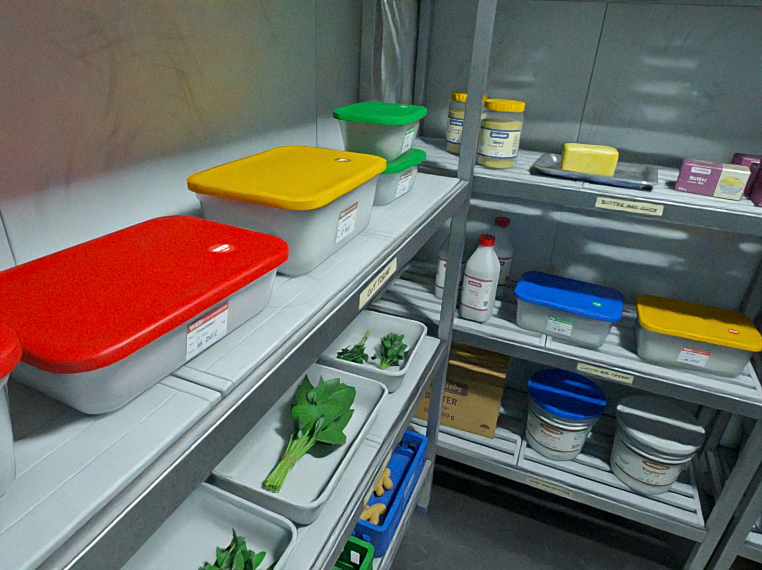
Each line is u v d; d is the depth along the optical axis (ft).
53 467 1.138
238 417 1.392
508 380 6.105
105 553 1.027
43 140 1.717
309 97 3.243
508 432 5.270
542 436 4.887
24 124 1.649
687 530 4.368
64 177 1.816
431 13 4.661
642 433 4.414
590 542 5.044
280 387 1.588
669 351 4.045
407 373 3.810
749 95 4.130
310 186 2.010
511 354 4.340
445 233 5.652
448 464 5.871
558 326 4.284
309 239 2.013
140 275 1.489
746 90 4.125
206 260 1.606
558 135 4.802
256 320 1.750
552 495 5.544
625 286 5.126
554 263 5.312
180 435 1.272
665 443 4.317
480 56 3.281
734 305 4.806
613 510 4.580
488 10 3.158
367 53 3.553
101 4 1.806
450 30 4.797
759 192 3.388
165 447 1.228
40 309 1.289
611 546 5.015
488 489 5.574
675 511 4.474
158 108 2.141
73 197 1.865
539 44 4.560
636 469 4.553
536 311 4.319
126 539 1.076
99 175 1.947
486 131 3.883
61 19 1.687
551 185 3.661
